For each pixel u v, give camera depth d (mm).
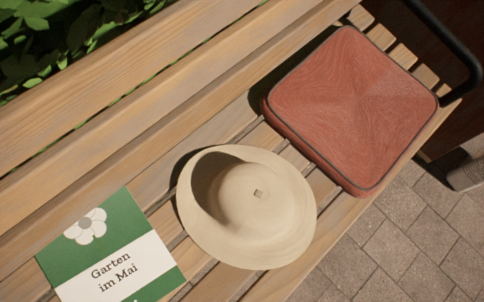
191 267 880
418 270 1492
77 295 807
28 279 802
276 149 1529
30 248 710
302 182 989
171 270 863
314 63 1098
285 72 1077
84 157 656
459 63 1265
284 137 1042
